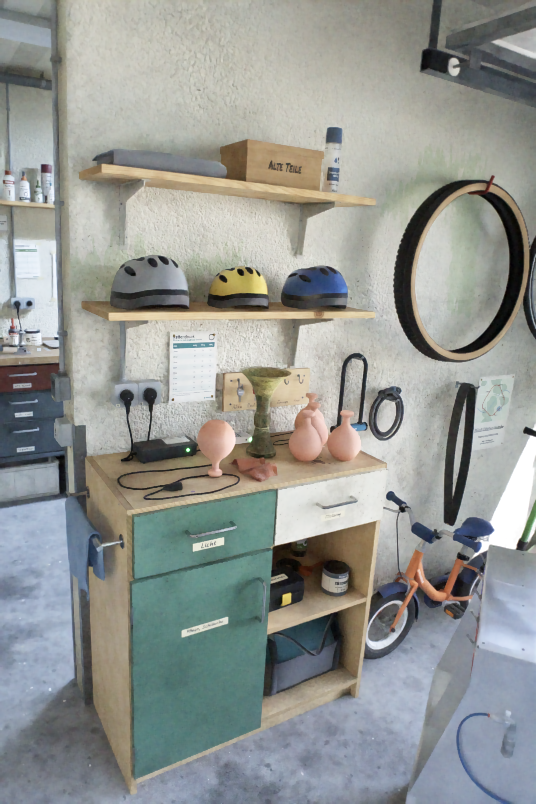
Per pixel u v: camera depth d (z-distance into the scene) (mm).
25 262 3562
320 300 1720
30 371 3155
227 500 1516
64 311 1676
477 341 2430
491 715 1075
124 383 1687
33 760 1714
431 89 2040
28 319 3661
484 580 1313
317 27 1756
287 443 1937
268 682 1880
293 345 2002
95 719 1884
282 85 1746
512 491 2947
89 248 1576
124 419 1756
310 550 2210
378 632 2257
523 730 1081
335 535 2063
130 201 1601
